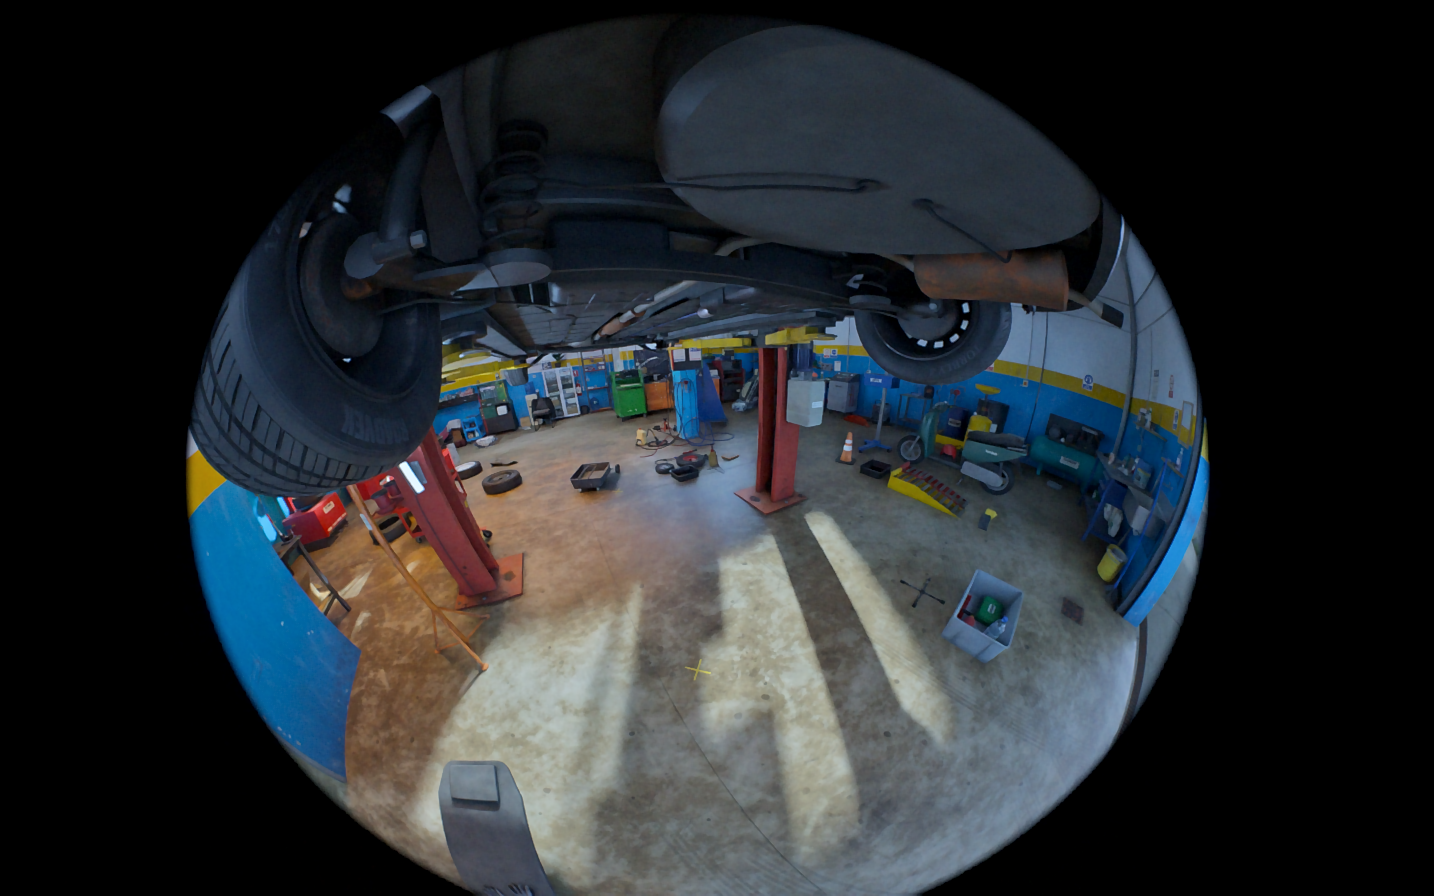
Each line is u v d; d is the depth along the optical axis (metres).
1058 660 0.664
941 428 4.674
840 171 0.190
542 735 0.871
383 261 0.132
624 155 0.317
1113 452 1.613
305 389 0.091
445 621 1.132
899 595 1.555
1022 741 0.396
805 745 0.830
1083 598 0.906
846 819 0.450
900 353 0.810
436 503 1.364
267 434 0.063
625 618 1.605
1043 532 1.724
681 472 3.620
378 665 0.941
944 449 2.916
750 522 2.532
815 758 0.762
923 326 0.729
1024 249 0.230
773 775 0.720
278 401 0.065
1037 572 1.344
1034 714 0.485
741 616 1.588
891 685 1.013
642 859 0.352
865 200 0.247
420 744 0.603
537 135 0.184
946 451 2.885
